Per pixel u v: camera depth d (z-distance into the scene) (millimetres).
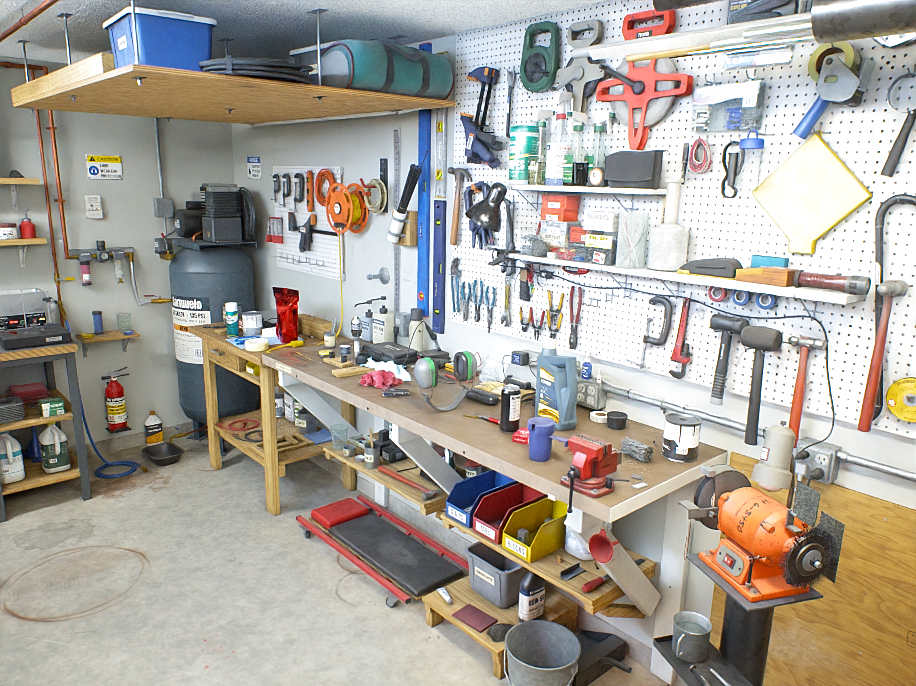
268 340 3750
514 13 2493
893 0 1297
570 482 1886
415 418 2459
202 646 2669
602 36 2319
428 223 3186
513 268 2778
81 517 3637
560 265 2613
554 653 2450
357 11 2525
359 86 2545
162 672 2526
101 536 3453
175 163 4411
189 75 2131
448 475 2853
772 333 1943
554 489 1967
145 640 2696
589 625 2795
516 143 2519
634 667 2608
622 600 2653
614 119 2343
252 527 3574
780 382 2045
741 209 2058
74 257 4072
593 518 1983
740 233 2071
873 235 1805
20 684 2452
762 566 1657
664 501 2443
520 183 2545
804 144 1867
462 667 2587
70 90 2576
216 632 2752
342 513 3503
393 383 2810
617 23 2282
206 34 2434
